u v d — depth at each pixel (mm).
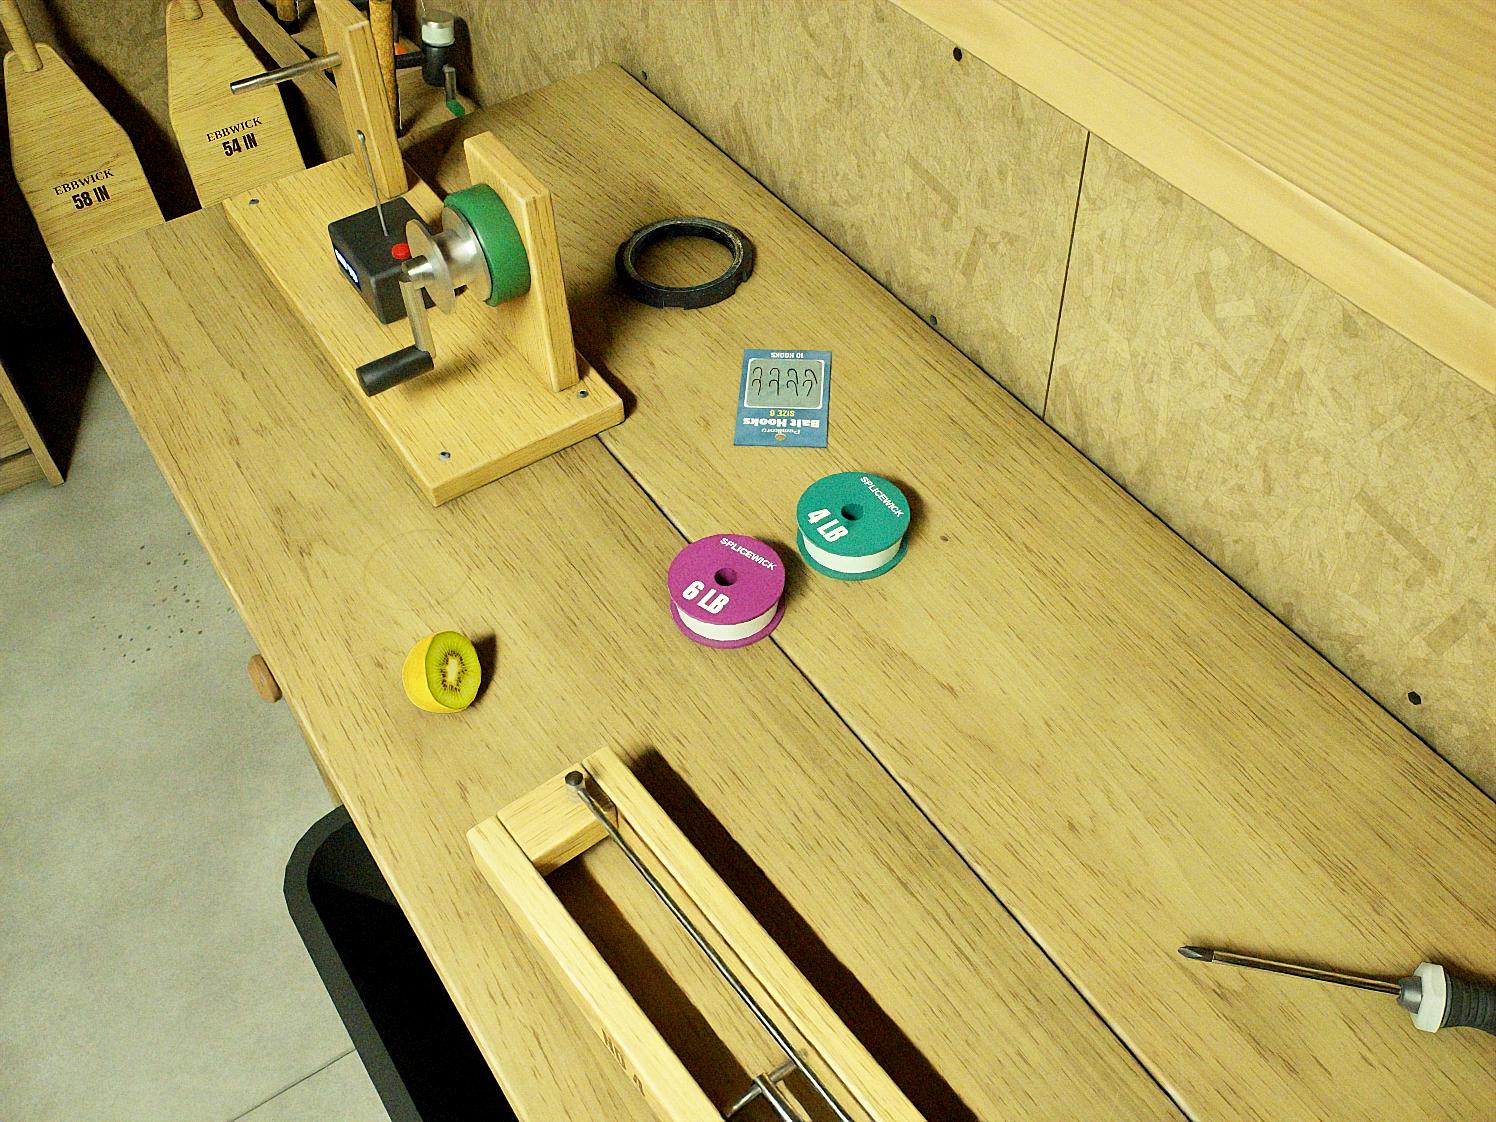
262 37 1769
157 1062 1578
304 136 2468
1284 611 838
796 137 1076
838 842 748
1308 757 772
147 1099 1551
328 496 928
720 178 1147
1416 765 766
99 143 2140
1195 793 760
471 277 887
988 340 976
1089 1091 658
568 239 1101
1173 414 846
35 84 2050
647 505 913
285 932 1676
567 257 1086
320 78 1629
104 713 1894
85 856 1752
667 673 824
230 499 929
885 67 940
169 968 1651
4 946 1676
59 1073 1573
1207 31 418
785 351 1004
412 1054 1440
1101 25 423
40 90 2057
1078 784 766
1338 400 731
